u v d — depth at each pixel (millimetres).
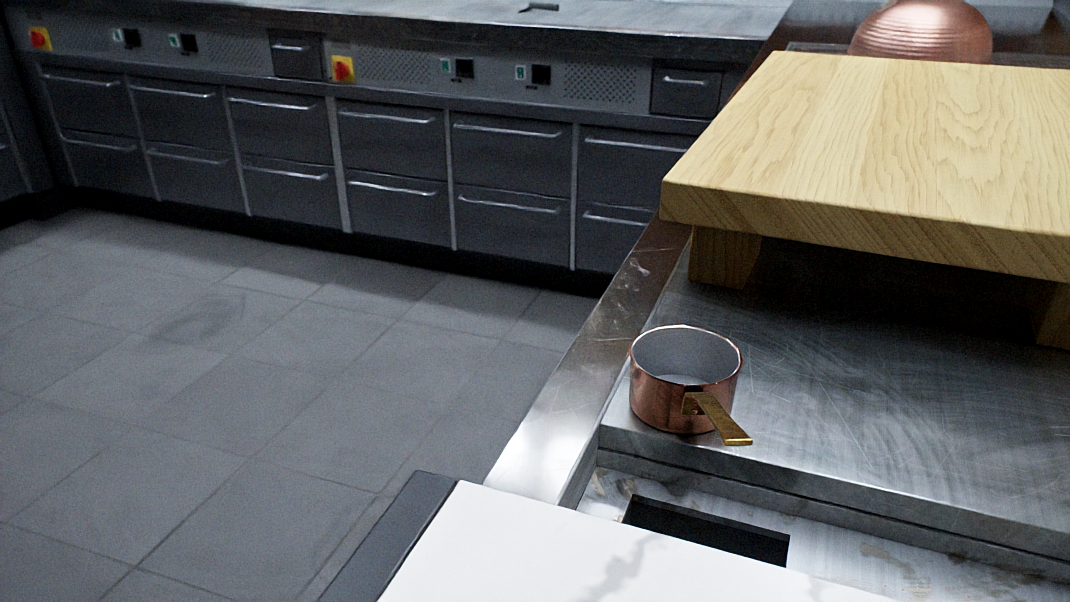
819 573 460
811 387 562
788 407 542
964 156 671
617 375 572
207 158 2409
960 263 566
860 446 505
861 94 854
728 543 507
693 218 633
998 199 585
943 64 974
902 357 597
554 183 2021
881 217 573
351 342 1996
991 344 612
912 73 935
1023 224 545
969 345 611
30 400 1788
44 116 2576
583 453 499
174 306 2164
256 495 1512
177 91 2331
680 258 747
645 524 526
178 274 2334
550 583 301
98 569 1360
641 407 522
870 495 476
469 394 1797
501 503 339
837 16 1916
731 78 1752
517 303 2173
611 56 1825
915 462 492
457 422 1706
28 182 2612
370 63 2062
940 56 1389
